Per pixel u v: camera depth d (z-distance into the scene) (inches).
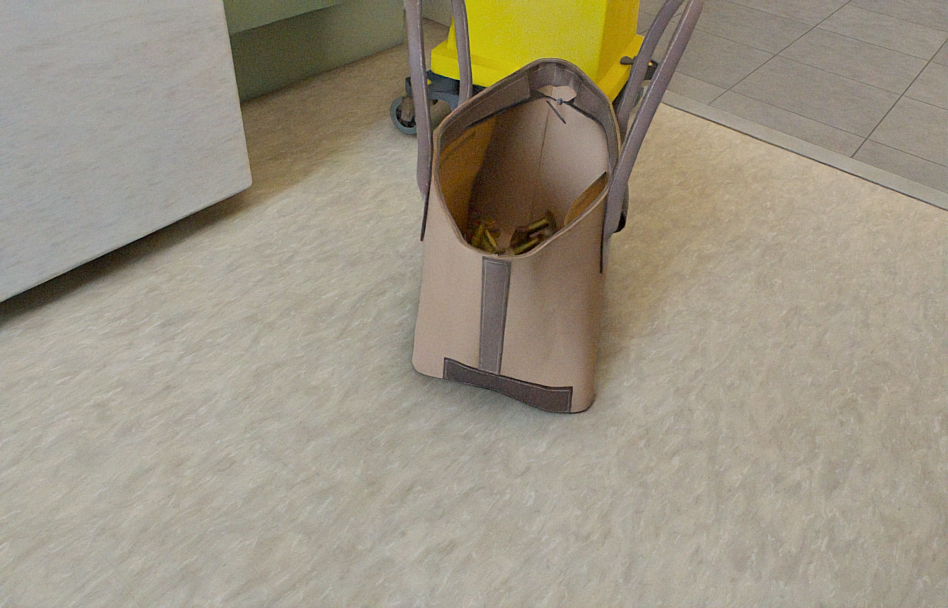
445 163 32.69
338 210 41.03
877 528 27.77
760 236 42.77
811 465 29.85
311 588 24.01
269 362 31.62
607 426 30.49
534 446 29.35
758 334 35.92
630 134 25.37
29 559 23.95
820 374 34.09
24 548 24.22
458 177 34.79
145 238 37.55
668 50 24.05
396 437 29.09
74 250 32.20
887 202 47.22
